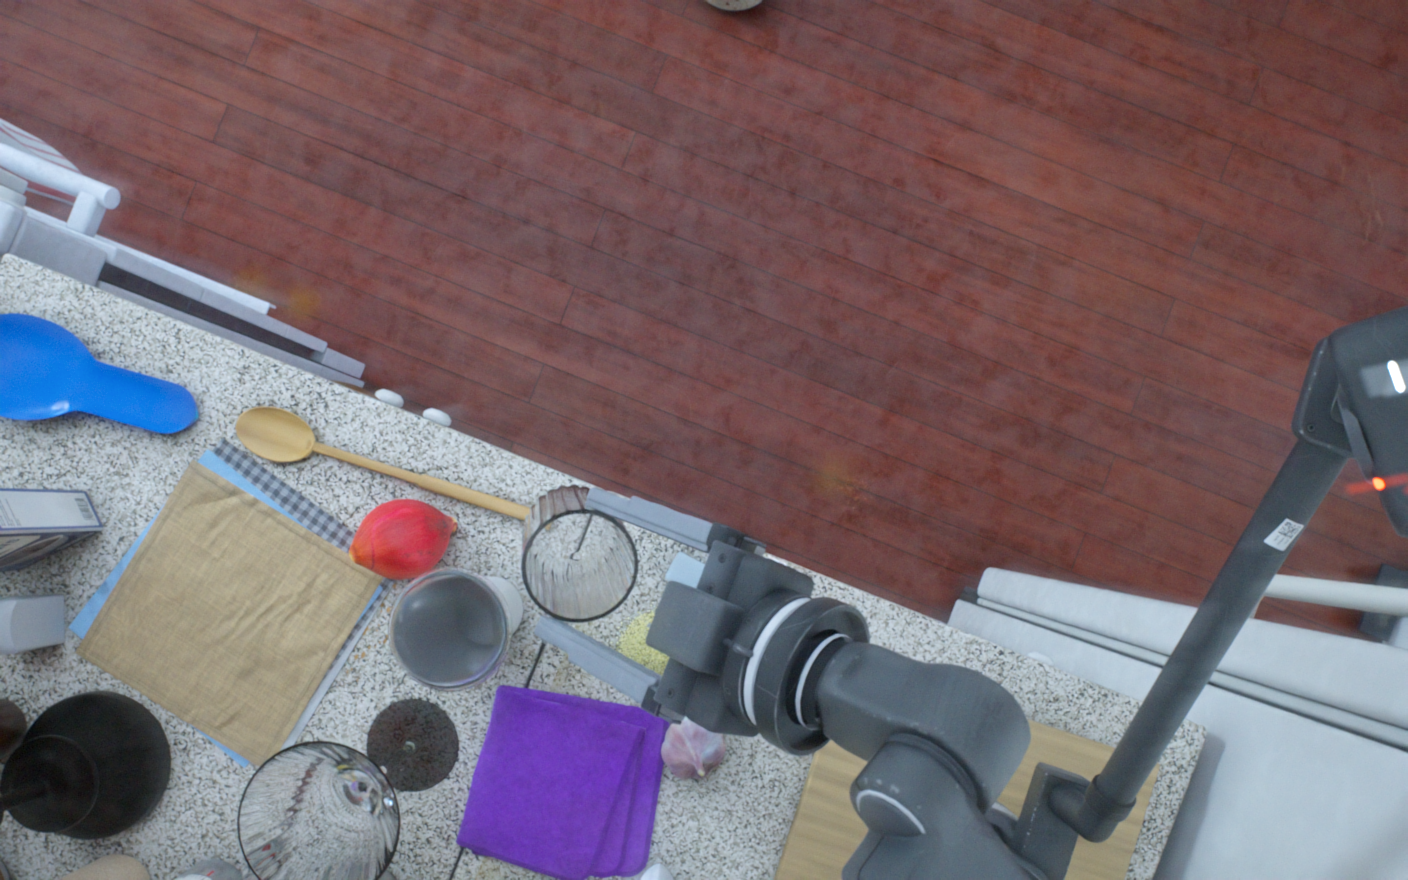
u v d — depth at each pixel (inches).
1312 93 68.18
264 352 51.32
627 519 18.43
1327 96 68.17
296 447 31.22
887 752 12.59
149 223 67.87
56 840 31.03
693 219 67.90
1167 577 67.23
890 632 31.23
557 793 30.75
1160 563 67.26
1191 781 32.38
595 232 67.87
